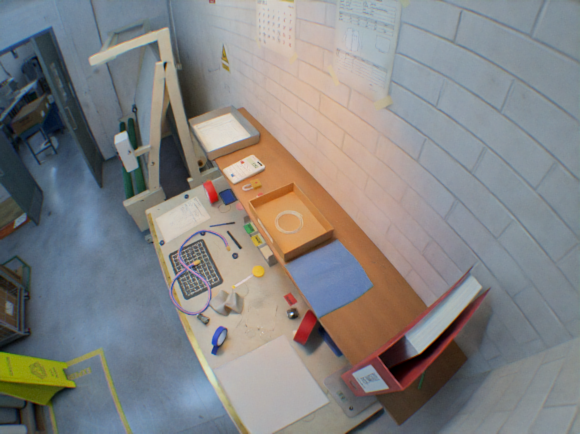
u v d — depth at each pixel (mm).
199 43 1693
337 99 733
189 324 1133
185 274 1291
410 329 405
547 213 313
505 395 352
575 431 142
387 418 832
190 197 1618
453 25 323
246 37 1023
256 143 1203
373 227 854
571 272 284
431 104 468
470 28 298
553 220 304
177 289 1241
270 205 970
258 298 1233
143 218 2183
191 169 2162
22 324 1566
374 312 732
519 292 412
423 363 384
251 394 946
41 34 1418
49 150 3568
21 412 1105
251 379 989
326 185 1013
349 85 657
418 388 574
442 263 624
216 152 1115
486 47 294
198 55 1847
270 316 1179
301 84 853
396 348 442
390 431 664
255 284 1277
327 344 1089
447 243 586
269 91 1079
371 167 741
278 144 1198
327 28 605
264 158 1136
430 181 567
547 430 180
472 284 451
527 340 402
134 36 2358
